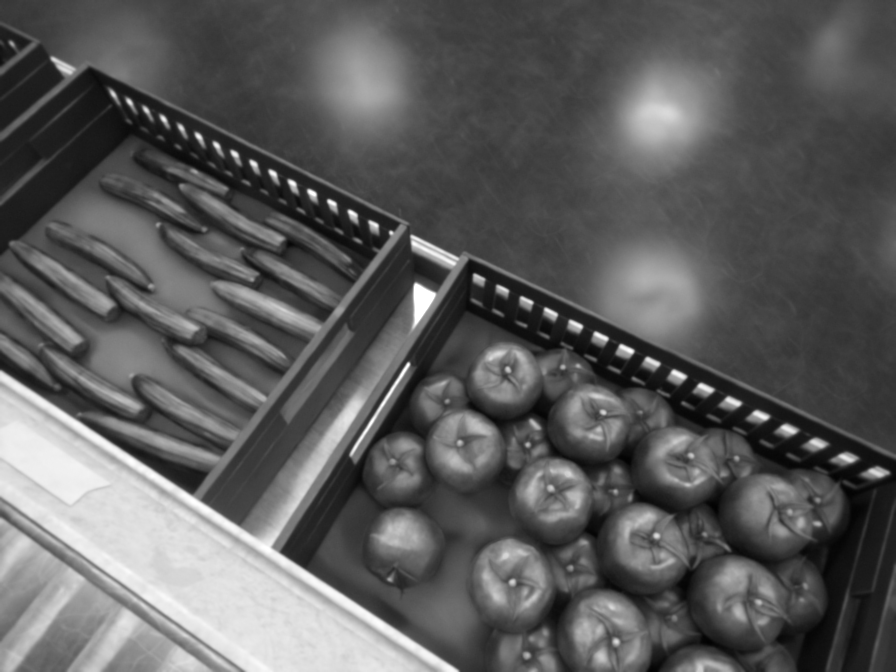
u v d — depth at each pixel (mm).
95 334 634
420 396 557
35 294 632
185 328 599
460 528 554
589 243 1479
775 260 1460
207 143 657
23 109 692
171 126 670
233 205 703
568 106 1664
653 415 547
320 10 1821
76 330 617
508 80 1704
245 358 623
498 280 565
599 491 520
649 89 1691
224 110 1655
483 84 1697
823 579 532
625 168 1575
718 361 1351
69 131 675
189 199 677
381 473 527
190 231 688
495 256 1463
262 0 1839
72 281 631
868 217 1513
